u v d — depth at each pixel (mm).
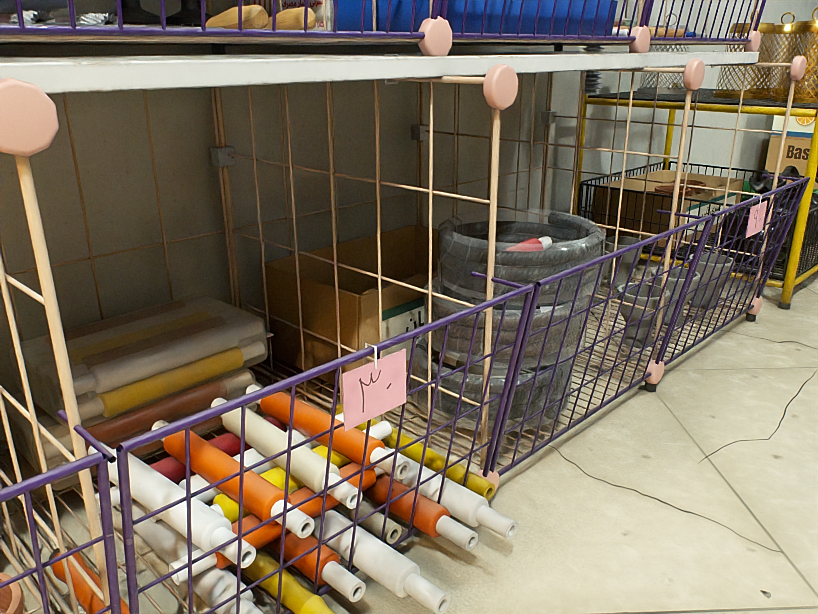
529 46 1276
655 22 1578
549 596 573
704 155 1950
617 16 1461
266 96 912
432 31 565
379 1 645
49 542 637
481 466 666
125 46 770
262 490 539
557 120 1398
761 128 2213
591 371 971
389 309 825
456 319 502
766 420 842
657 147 1736
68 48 730
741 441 798
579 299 768
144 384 691
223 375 791
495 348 564
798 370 972
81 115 755
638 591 578
